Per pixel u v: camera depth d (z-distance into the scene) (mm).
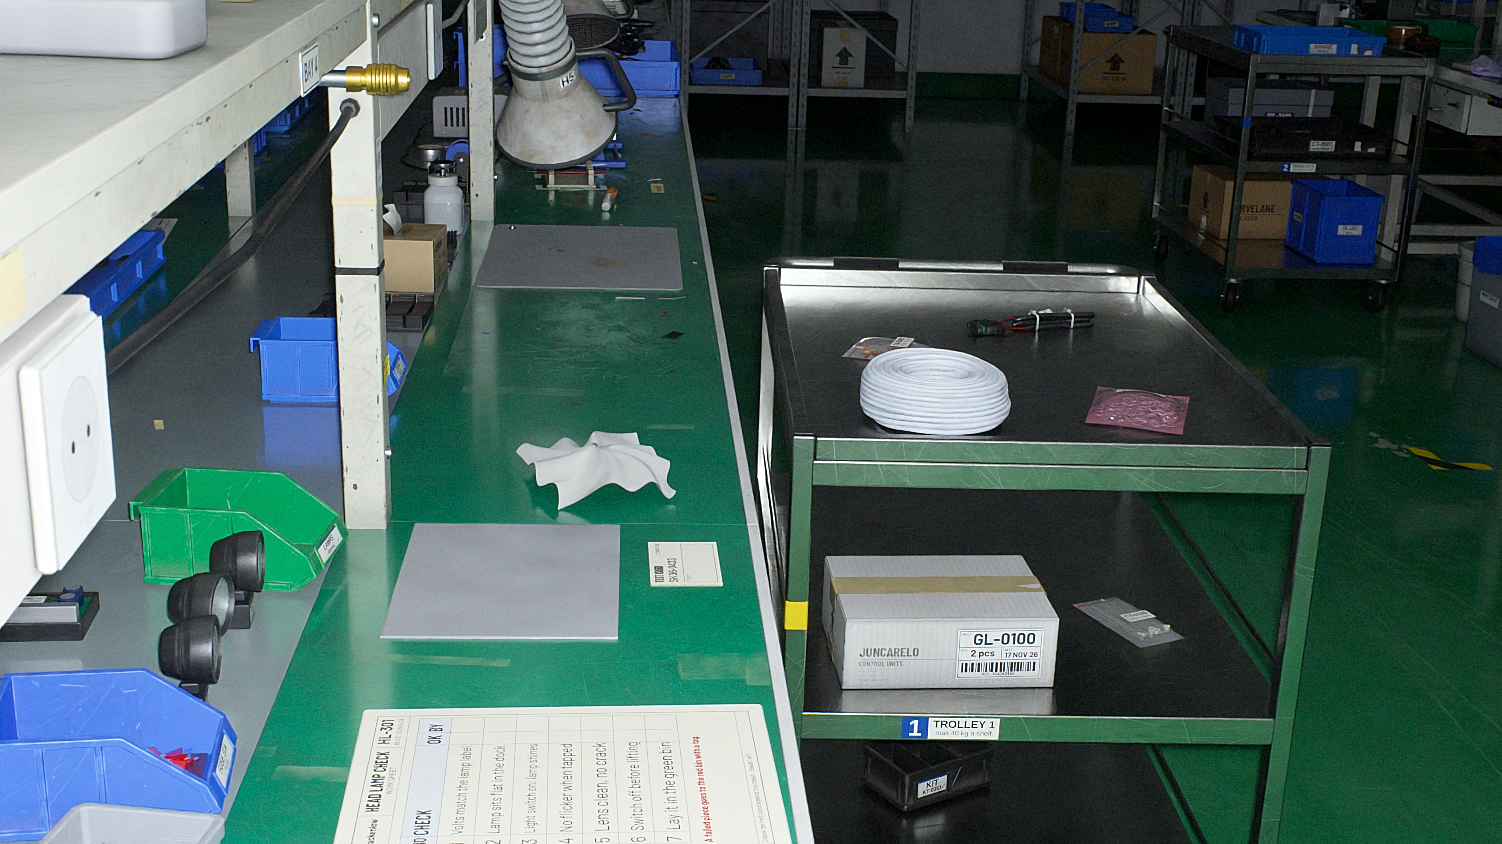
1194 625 2310
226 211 3062
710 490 1859
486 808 1248
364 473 1713
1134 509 2700
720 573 1652
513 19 2375
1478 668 3384
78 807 1142
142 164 860
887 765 2512
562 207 3180
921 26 10217
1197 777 2959
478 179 3036
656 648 1501
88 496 738
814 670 2153
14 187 680
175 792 1198
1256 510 4143
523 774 1293
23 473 686
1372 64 5585
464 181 3268
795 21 9006
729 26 9570
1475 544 3984
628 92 2508
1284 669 2051
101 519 1735
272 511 1666
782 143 8690
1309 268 5774
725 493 1852
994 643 2102
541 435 2007
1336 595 3691
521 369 2244
